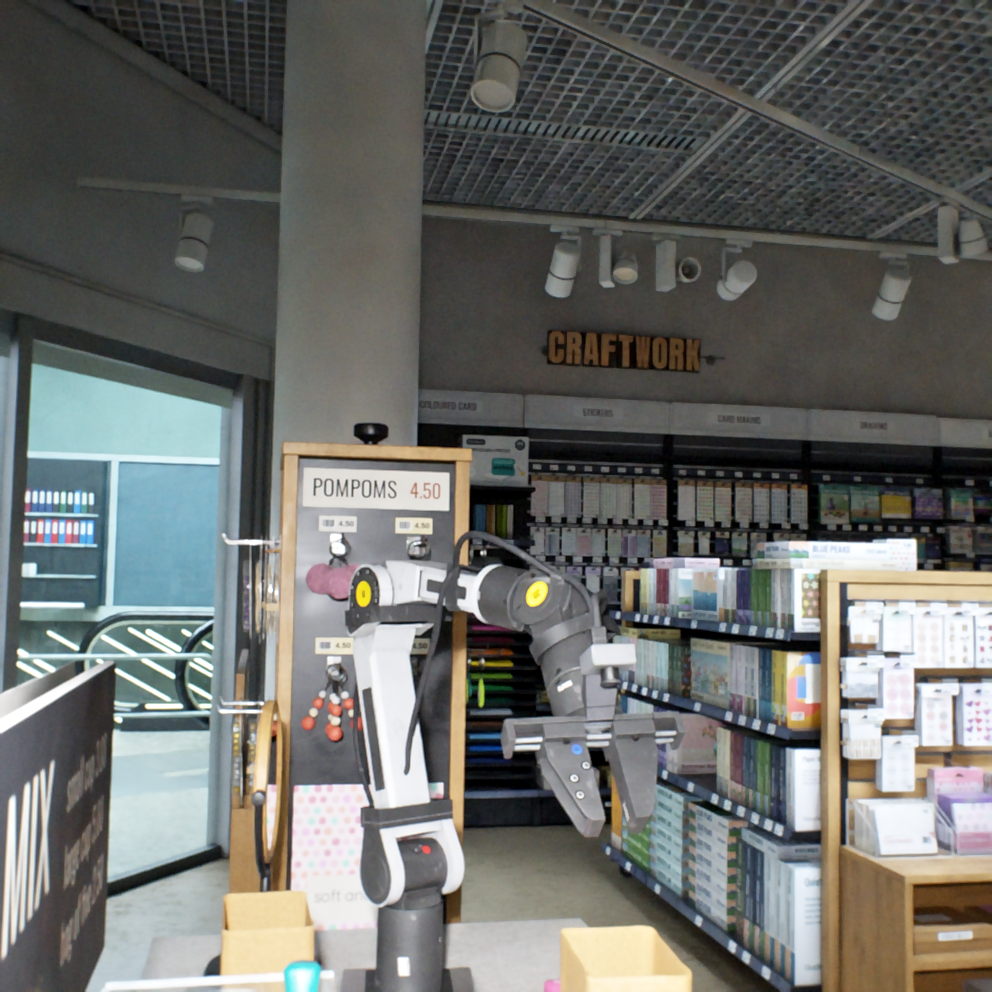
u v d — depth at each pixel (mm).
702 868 4017
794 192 6534
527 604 1018
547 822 6092
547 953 1339
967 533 7172
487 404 6653
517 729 925
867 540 7007
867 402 7245
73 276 4473
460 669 1798
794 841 3517
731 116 5439
